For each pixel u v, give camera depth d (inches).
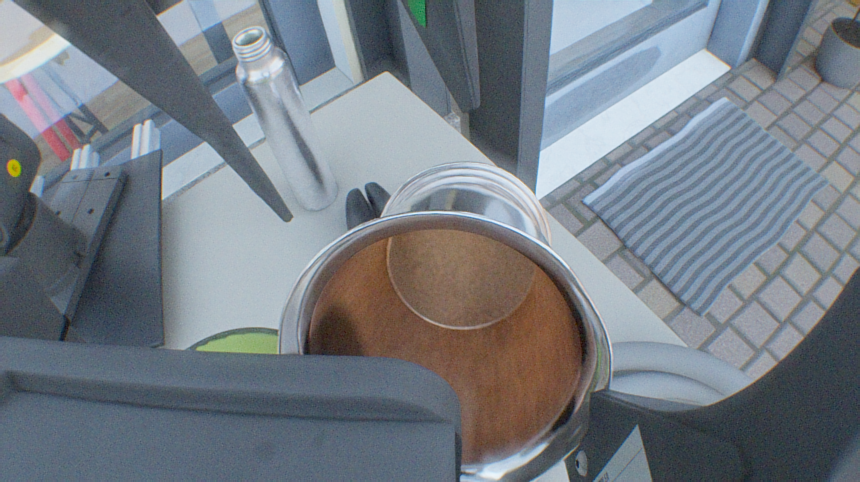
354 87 27.48
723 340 41.98
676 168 51.08
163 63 4.12
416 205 5.25
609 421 4.04
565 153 53.75
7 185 11.13
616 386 12.10
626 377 12.24
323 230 16.18
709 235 46.82
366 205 15.26
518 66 26.62
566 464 5.25
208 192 17.56
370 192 15.41
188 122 4.60
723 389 11.25
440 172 7.32
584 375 4.58
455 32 5.59
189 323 15.05
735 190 48.96
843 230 45.56
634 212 48.98
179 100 4.42
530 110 29.65
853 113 53.07
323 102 27.25
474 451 5.40
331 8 23.76
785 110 54.37
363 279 6.74
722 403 2.48
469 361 7.04
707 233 46.95
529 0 23.03
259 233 16.41
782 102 54.76
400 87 19.05
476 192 5.79
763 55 57.19
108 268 15.14
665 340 13.22
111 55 3.79
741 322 42.54
